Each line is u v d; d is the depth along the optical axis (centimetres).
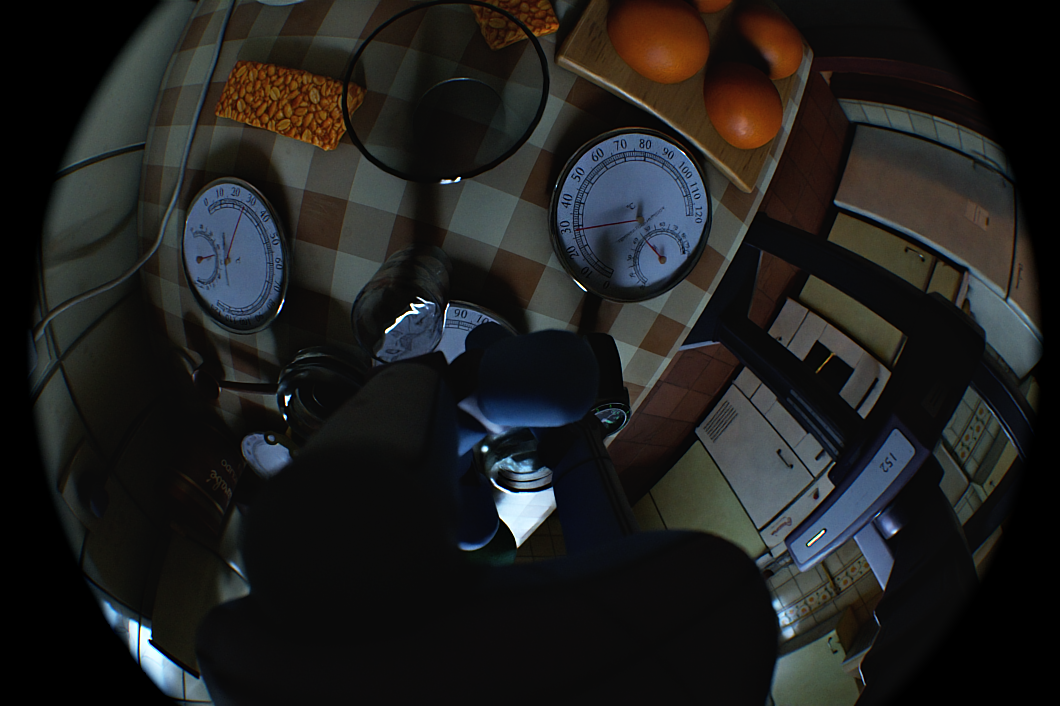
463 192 18.0
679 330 26.5
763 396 120.1
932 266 45.4
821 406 53.2
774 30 9.3
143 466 13.6
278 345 20.6
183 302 16.0
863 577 60.6
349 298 20.1
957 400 14.6
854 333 82.6
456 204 18.3
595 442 8.9
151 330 15.6
